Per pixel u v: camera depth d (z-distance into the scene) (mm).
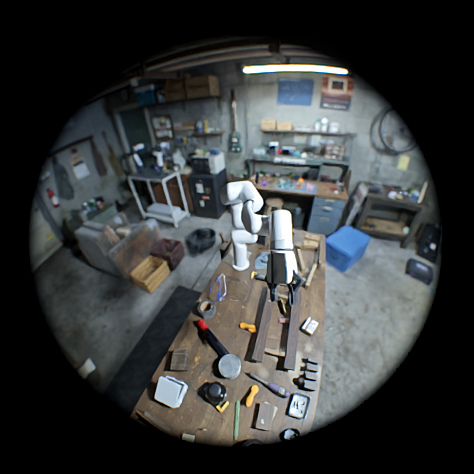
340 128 2355
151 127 3363
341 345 1605
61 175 2758
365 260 2431
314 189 2551
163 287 2285
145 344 1718
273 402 688
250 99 2536
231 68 2331
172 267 2467
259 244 1499
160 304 2090
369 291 2038
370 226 2584
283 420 627
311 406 657
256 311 1038
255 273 1242
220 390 682
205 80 2268
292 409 657
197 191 3196
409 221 2713
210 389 684
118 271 2122
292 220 3143
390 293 1980
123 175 4232
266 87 2360
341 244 2259
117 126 3573
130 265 2194
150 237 2442
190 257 2694
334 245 2240
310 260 1326
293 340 849
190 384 760
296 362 811
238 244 1157
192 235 2951
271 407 654
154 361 1589
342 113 2229
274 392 719
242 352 867
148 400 699
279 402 686
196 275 2414
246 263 1308
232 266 1323
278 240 578
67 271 2571
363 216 2508
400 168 2326
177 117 3075
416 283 2031
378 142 2261
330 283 2183
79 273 2531
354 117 2200
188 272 2463
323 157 2611
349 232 2439
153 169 3206
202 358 852
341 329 1728
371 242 2715
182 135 3267
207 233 2981
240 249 1181
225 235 3069
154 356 1627
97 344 1701
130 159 4052
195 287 2261
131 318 1952
